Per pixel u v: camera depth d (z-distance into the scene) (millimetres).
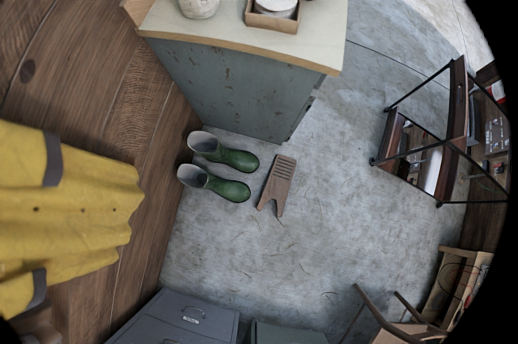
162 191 1022
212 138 1092
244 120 1064
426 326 689
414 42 1361
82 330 520
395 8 1412
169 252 1298
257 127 1112
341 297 1181
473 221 1035
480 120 581
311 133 1330
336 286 1196
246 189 1269
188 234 1305
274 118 914
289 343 838
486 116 579
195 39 494
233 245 1279
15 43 214
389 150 1204
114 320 752
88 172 390
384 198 1243
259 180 1317
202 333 896
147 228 948
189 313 1050
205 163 1351
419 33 1368
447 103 1278
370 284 1175
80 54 364
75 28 323
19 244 211
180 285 1266
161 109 801
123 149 633
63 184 304
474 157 568
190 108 1079
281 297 1215
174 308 1054
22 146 197
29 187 232
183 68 693
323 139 1320
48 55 289
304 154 1317
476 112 587
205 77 720
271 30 463
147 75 640
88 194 368
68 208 334
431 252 1154
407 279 1148
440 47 1339
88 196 368
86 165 376
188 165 1024
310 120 1340
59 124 369
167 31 483
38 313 273
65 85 355
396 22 1393
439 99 1288
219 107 983
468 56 1307
